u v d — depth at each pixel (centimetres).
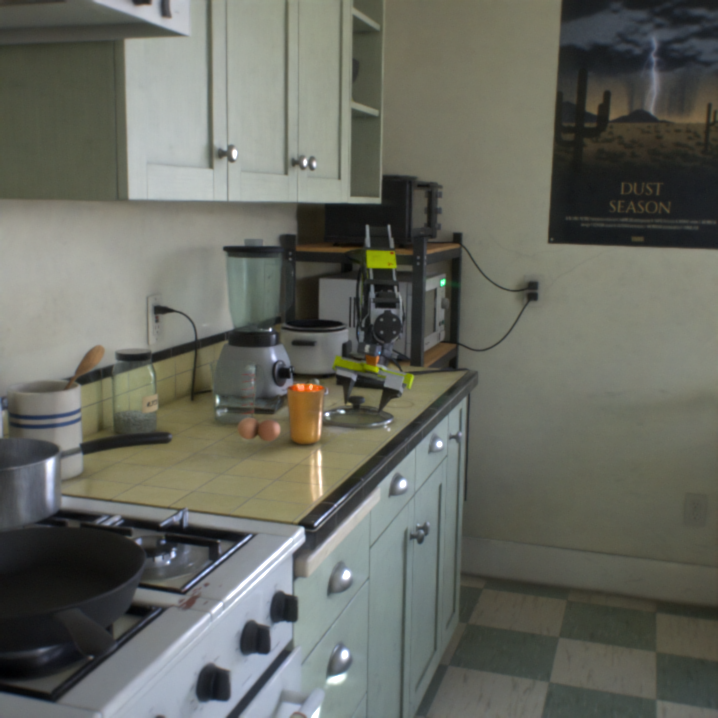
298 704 137.4
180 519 140.5
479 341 341.1
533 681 276.5
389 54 334.9
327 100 230.3
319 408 189.2
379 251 224.7
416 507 224.9
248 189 187.2
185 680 111.2
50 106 146.2
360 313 246.2
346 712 178.8
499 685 273.9
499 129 327.3
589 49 314.1
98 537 116.7
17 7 127.9
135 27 137.9
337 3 232.8
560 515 342.0
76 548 117.2
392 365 284.4
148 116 150.3
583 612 323.8
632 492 332.8
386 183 289.0
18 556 116.0
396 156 339.9
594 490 336.8
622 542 336.6
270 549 132.7
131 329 212.2
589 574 340.3
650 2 306.1
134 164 145.7
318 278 329.7
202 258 243.4
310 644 155.7
